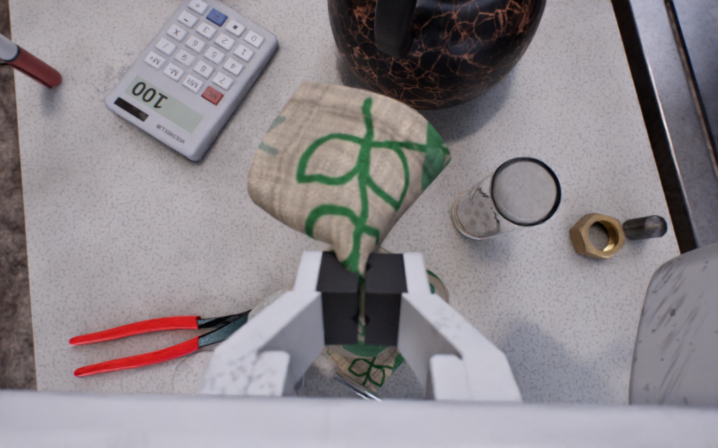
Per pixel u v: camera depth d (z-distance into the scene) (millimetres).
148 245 348
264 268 345
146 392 332
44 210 351
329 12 297
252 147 359
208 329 339
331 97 106
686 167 384
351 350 154
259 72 362
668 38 401
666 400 107
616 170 357
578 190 355
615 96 366
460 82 279
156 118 341
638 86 413
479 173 356
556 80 368
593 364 336
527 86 367
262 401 52
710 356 103
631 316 341
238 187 354
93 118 362
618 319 341
